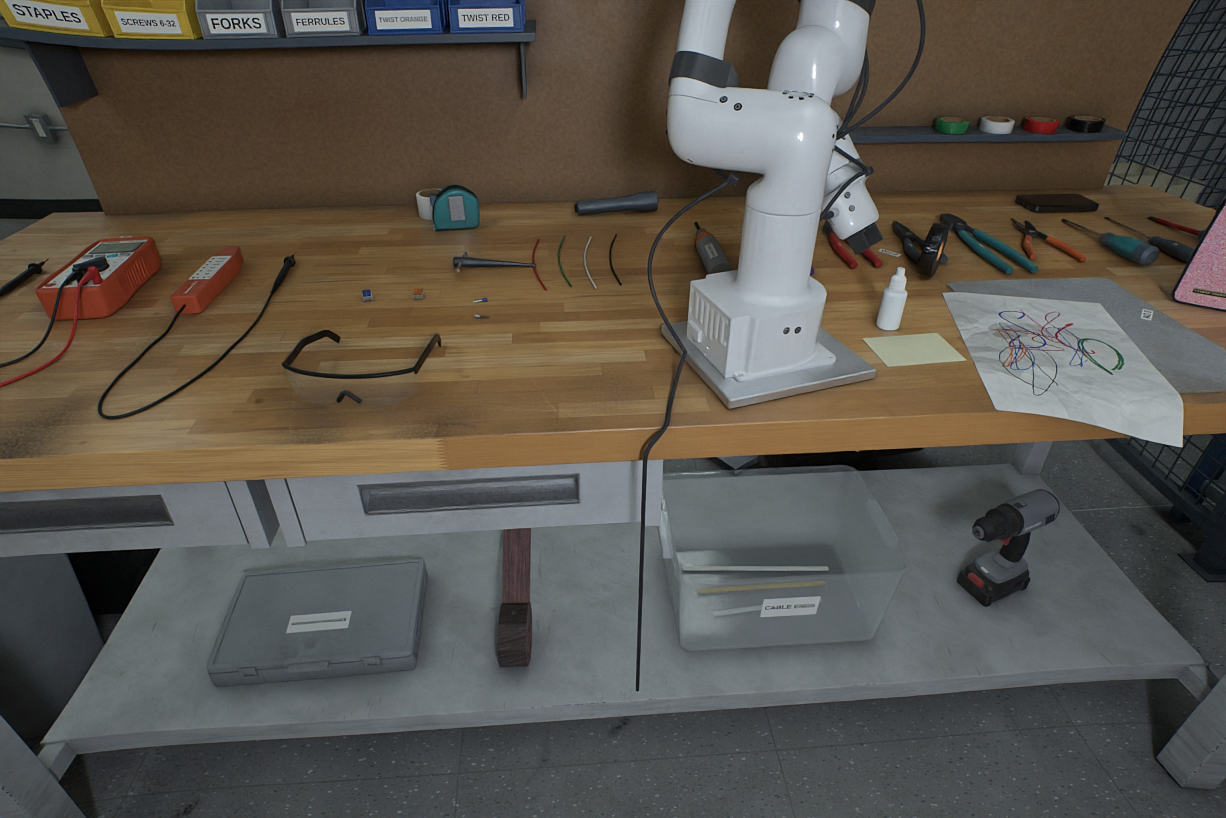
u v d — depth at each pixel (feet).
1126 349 2.916
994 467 5.874
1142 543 6.166
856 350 2.937
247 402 2.638
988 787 4.446
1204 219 4.171
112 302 3.206
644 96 4.165
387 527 2.845
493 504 2.832
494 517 2.858
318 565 5.016
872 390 2.691
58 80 3.666
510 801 4.401
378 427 2.507
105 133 4.060
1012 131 4.282
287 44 3.426
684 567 4.936
